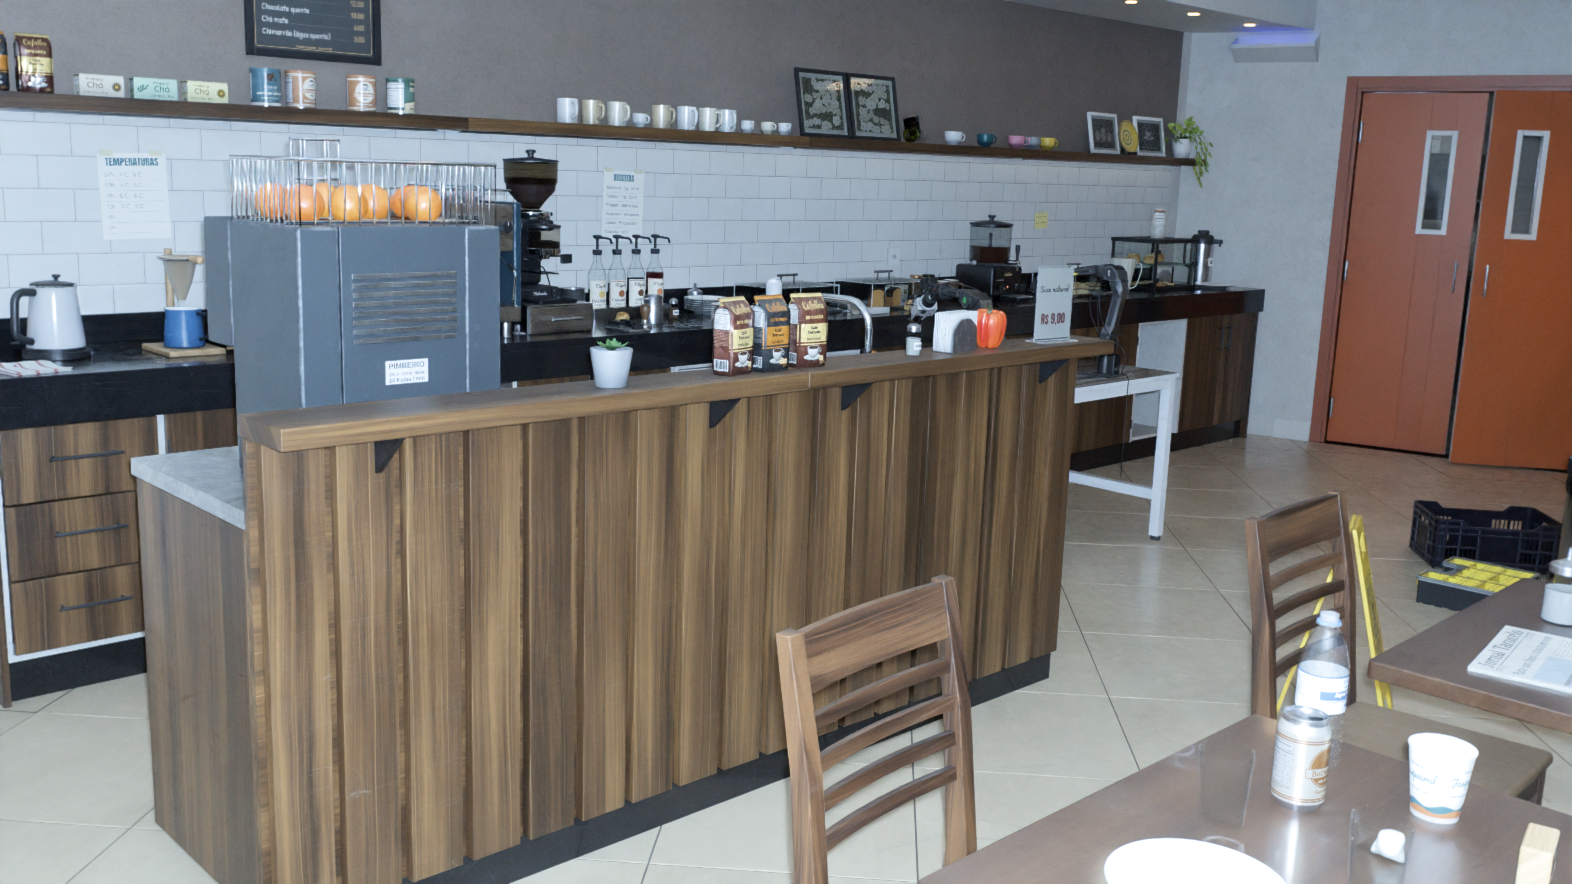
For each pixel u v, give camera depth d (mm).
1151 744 3840
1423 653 2379
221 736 2662
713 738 3305
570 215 5599
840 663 2006
